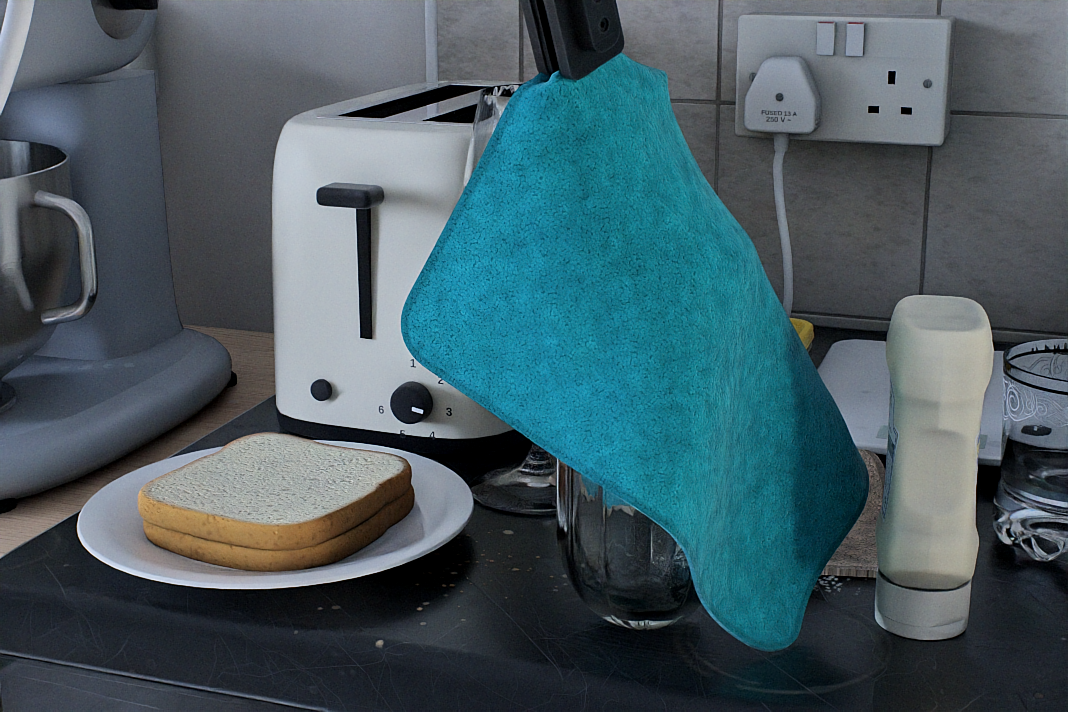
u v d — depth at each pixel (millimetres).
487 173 647
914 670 701
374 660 728
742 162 1218
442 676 718
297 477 838
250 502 804
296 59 1329
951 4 1138
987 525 857
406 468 847
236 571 778
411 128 926
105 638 778
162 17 1361
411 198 913
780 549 731
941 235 1182
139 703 797
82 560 817
